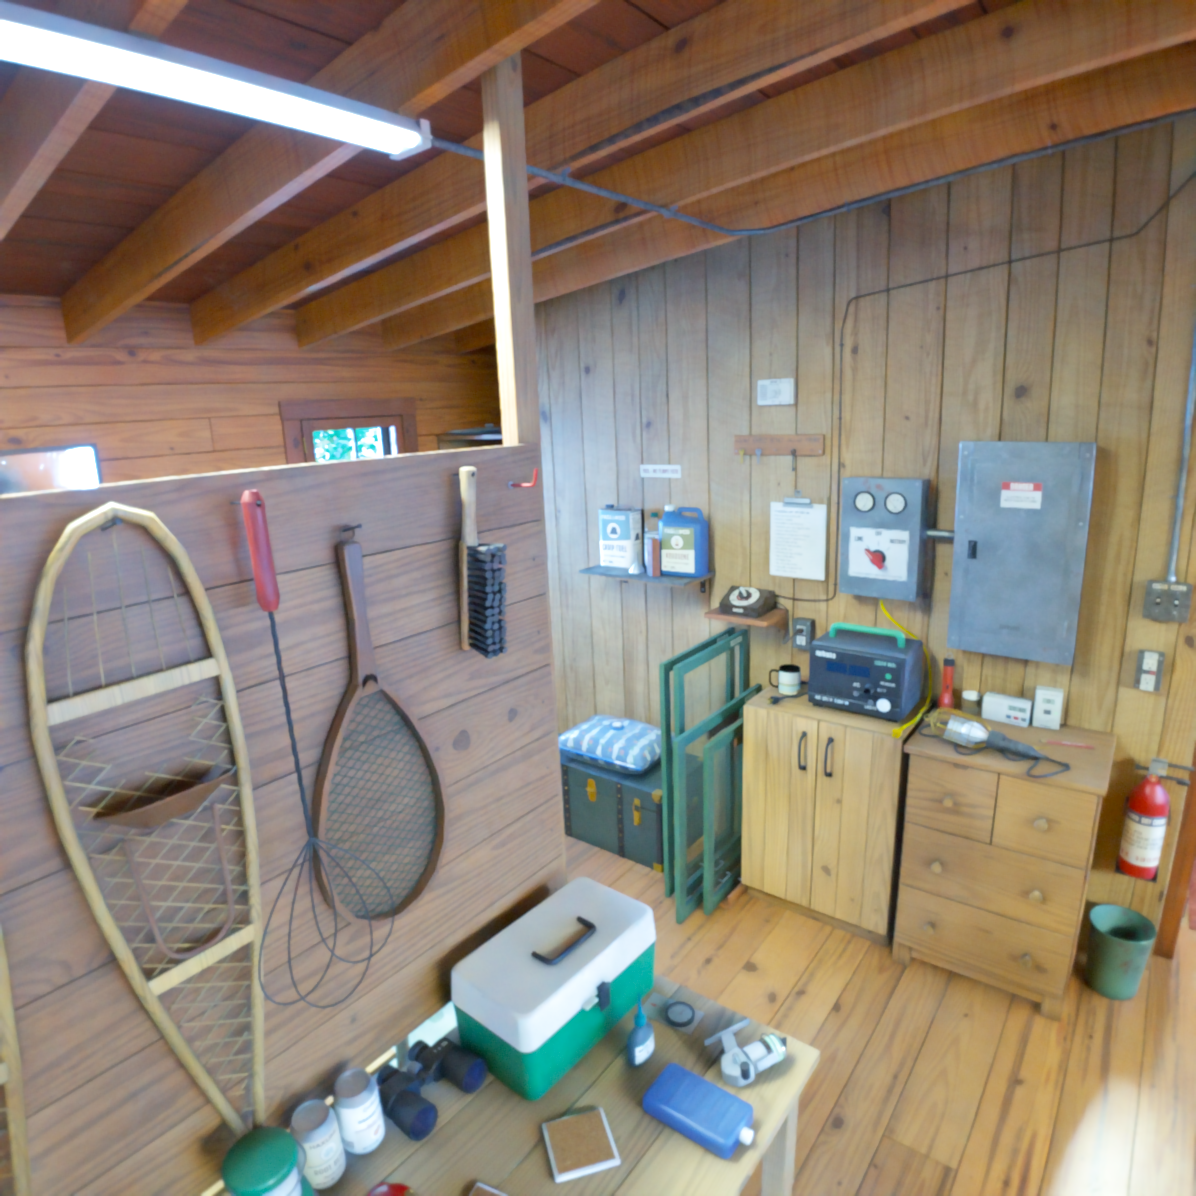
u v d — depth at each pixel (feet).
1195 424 6.450
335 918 3.383
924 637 8.427
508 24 3.660
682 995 4.625
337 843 3.657
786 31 4.260
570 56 4.895
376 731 3.775
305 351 10.784
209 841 3.126
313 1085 3.677
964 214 7.242
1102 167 6.444
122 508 2.583
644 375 9.983
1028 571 7.258
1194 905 8.527
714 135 6.225
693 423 9.684
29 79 3.914
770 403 8.850
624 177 6.845
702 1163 3.514
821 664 8.265
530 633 4.623
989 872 7.146
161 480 2.817
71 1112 2.746
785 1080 3.963
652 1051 4.184
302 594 3.360
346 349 11.310
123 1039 2.896
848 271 8.070
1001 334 7.286
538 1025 3.809
